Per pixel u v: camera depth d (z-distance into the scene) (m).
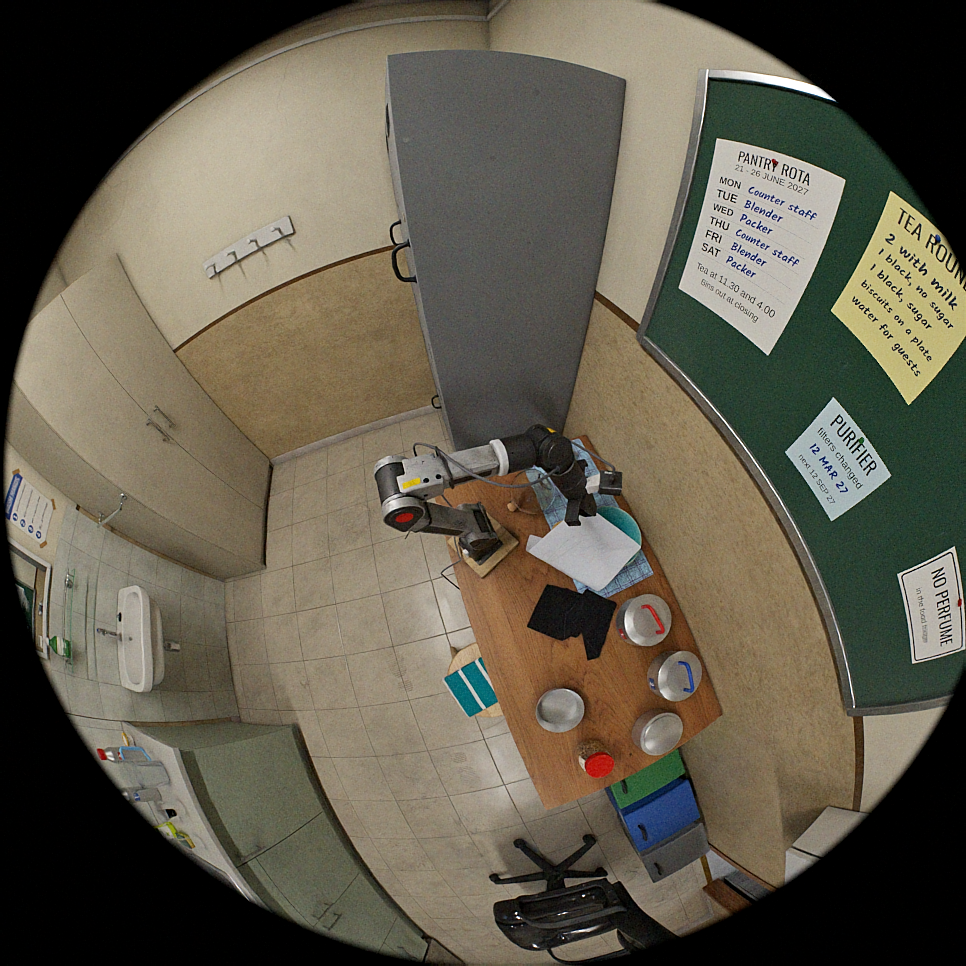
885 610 0.115
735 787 0.325
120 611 0.377
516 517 0.812
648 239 0.397
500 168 0.326
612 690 0.555
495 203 0.389
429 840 0.597
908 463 0.098
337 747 0.879
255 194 0.482
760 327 0.270
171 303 0.587
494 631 0.648
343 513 1.614
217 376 1.058
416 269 0.465
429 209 0.366
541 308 0.643
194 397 0.969
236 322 0.909
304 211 0.675
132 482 0.505
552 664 0.601
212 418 1.130
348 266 0.994
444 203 0.364
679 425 0.535
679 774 0.537
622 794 0.529
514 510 0.824
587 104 0.207
